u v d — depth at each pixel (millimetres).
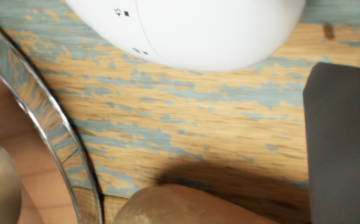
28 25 313
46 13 302
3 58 317
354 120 61
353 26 224
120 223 278
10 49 321
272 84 255
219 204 269
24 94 316
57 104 326
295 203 281
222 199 281
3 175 281
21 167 348
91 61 302
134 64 289
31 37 316
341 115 67
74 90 320
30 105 317
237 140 280
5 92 320
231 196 300
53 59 316
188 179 309
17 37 322
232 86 266
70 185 329
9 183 282
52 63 318
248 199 295
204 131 287
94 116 322
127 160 326
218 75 267
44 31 309
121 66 294
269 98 259
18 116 325
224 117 277
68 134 330
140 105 300
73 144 332
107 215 360
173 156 307
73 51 305
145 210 269
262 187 286
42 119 320
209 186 304
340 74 87
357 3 219
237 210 268
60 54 311
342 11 223
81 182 337
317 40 234
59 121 327
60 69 317
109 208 355
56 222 358
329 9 225
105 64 298
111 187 345
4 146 346
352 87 74
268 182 283
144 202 276
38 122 317
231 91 267
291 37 239
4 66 315
